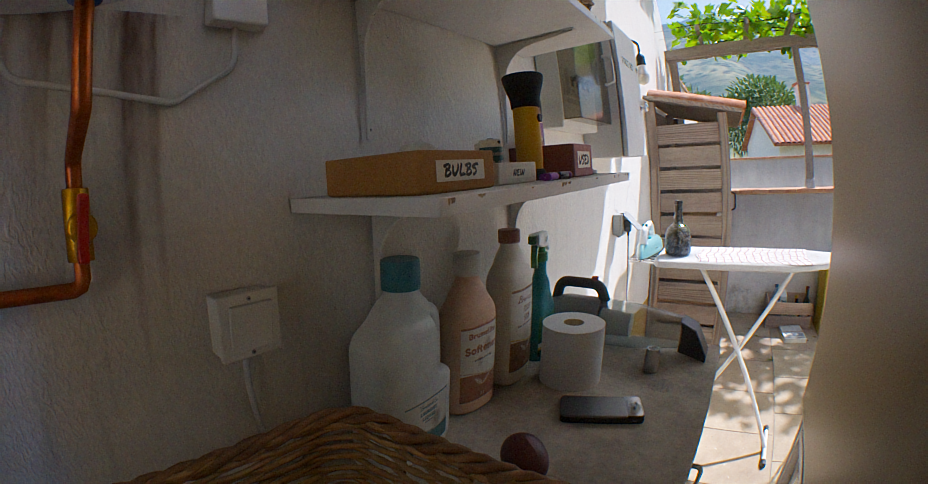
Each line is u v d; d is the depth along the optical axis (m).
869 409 0.130
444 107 0.759
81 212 0.323
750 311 2.218
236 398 0.502
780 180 3.662
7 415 0.339
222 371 0.493
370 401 0.493
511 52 0.853
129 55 0.430
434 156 0.420
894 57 0.119
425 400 0.518
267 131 0.538
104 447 0.399
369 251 0.634
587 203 1.234
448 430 0.584
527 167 0.563
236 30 0.497
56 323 0.381
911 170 0.113
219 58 0.498
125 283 0.428
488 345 0.637
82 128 0.306
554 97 0.976
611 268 1.430
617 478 0.383
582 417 0.527
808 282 1.776
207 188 0.489
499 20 0.714
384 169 0.440
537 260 0.770
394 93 0.679
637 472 0.380
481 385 0.631
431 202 0.368
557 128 0.995
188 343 0.469
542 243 0.779
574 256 1.158
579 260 1.187
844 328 0.291
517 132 0.647
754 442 0.997
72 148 0.337
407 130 0.695
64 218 0.365
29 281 0.367
